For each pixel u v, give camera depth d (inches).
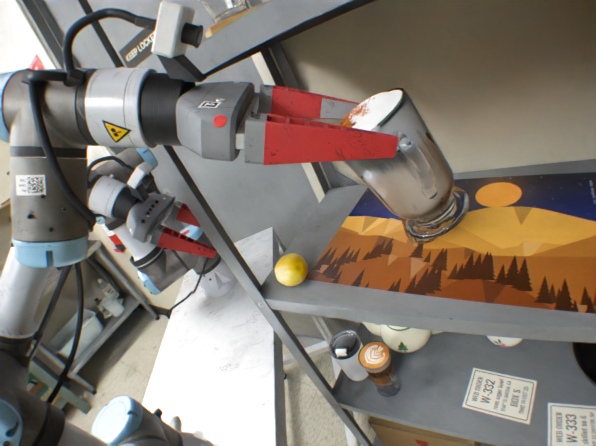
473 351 30.24
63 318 89.78
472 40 20.84
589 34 16.91
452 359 30.57
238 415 23.22
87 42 15.33
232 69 34.98
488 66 21.41
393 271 20.94
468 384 27.83
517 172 23.76
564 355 25.57
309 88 29.26
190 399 26.24
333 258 24.71
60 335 84.95
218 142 7.52
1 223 77.39
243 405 23.83
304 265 22.89
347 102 11.75
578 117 20.31
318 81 28.41
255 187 45.75
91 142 9.23
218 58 12.73
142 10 34.78
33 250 8.79
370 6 22.49
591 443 19.27
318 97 11.61
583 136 20.87
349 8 22.76
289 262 22.49
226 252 22.14
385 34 23.36
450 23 20.81
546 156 23.19
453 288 17.78
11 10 41.08
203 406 25.12
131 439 15.64
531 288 15.46
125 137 8.99
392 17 22.33
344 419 34.52
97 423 16.82
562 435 20.72
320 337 65.75
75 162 9.35
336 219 29.25
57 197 8.96
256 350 28.17
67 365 13.22
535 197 20.64
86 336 81.90
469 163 26.75
